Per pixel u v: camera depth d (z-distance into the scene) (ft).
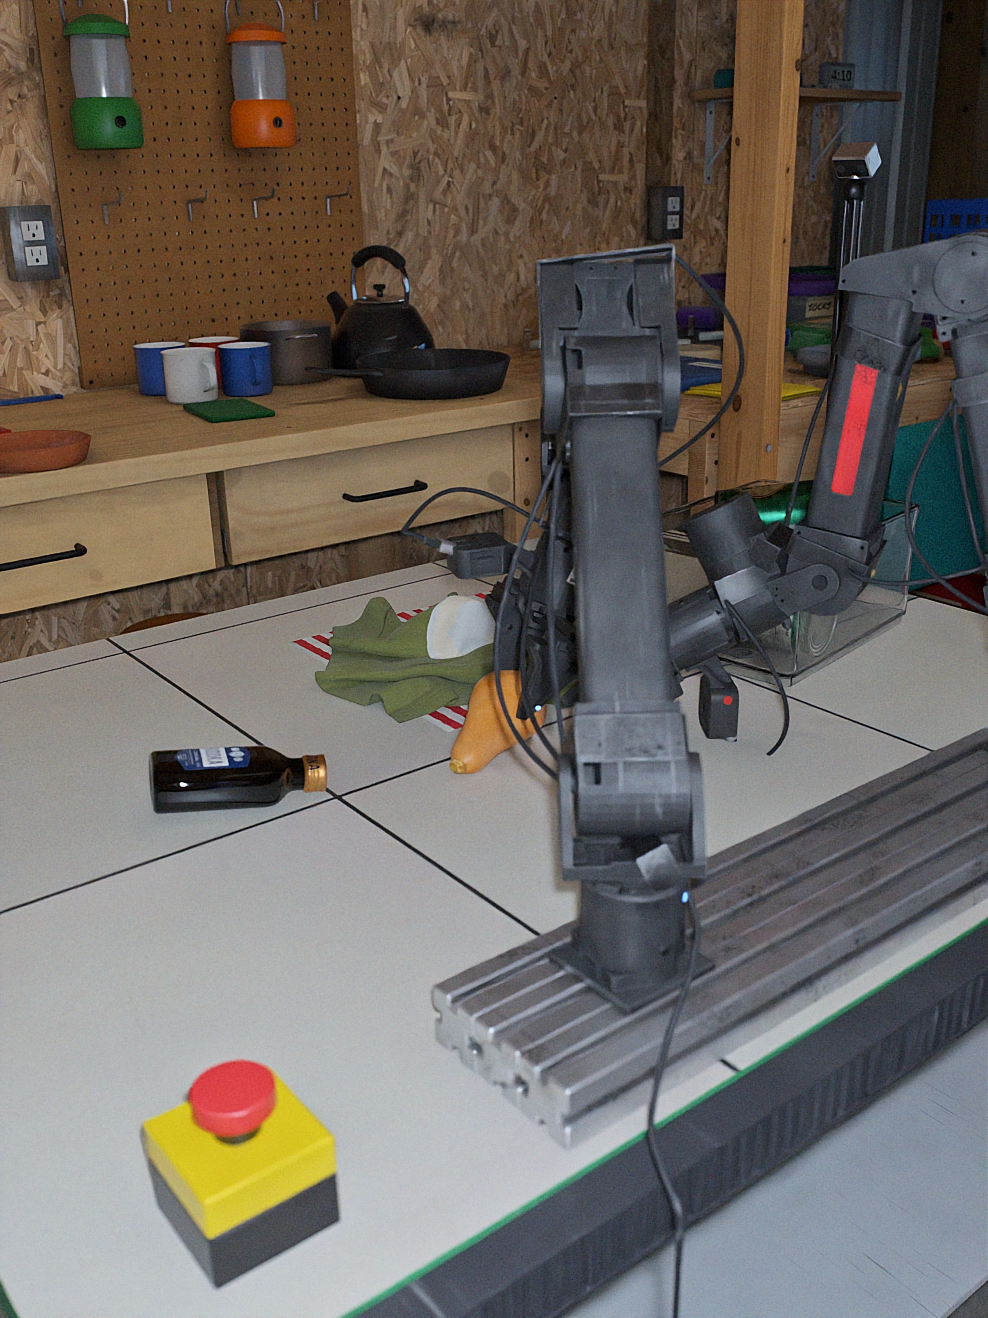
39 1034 2.460
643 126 9.112
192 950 2.722
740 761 3.544
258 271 7.529
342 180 7.697
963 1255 3.850
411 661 4.153
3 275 6.726
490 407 6.447
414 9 7.753
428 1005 2.526
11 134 6.553
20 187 6.654
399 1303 1.865
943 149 11.756
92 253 6.904
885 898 2.619
